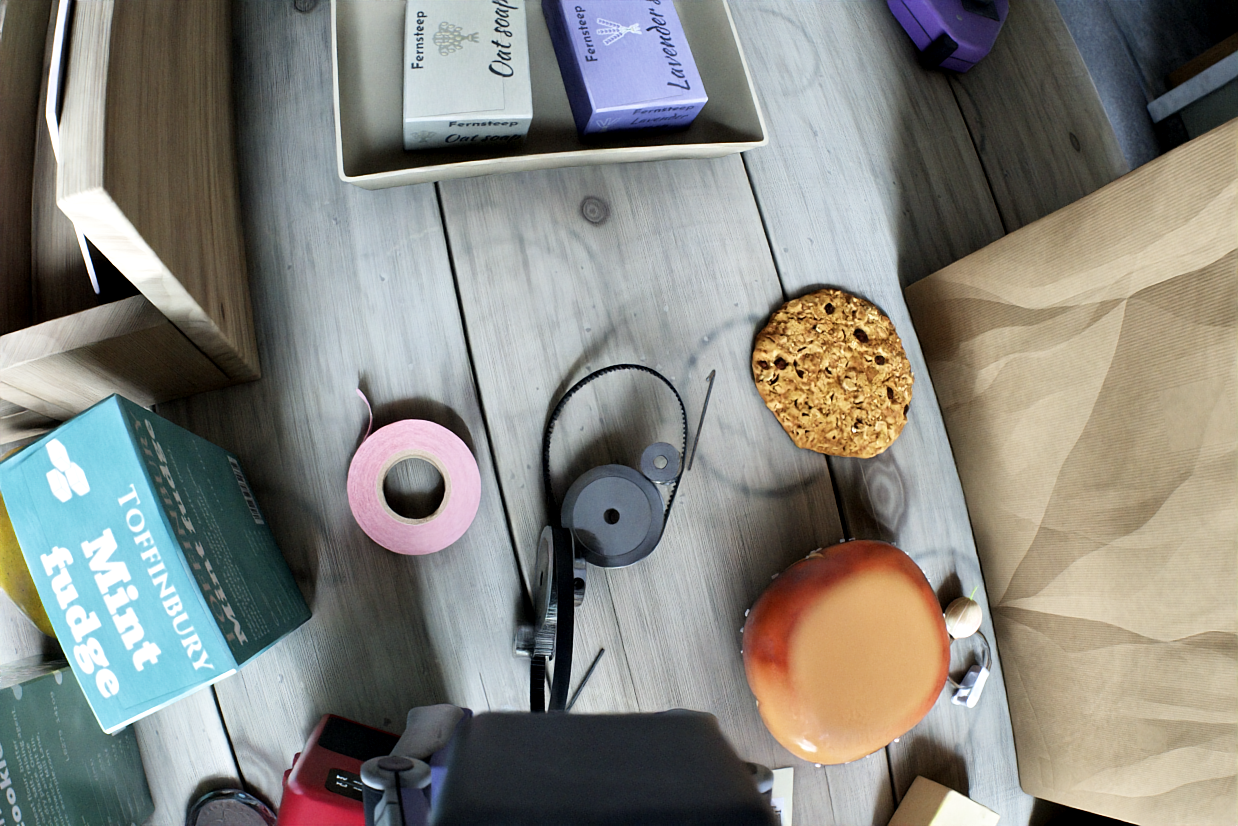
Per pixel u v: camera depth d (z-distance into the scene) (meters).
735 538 0.364
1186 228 0.221
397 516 0.319
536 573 0.334
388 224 0.348
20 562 0.238
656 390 0.365
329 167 0.345
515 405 0.350
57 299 0.251
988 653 0.382
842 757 0.312
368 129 0.348
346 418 0.332
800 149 0.403
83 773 0.224
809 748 0.310
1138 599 0.281
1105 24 1.835
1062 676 0.337
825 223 0.399
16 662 0.250
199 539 0.197
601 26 0.347
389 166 0.350
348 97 0.330
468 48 0.331
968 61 0.423
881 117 0.420
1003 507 0.364
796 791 0.353
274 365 0.328
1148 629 0.276
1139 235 0.244
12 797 0.167
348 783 0.227
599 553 0.332
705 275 0.379
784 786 0.350
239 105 0.339
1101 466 0.292
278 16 0.349
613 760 0.056
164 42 0.192
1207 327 0.223
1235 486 0.223
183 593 0.172
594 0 0.349
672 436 0.364
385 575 0.327
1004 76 0.453
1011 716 0.384
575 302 0.363
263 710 0.305
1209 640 0.241
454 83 0.327
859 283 0.398
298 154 0.343
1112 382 0.277
